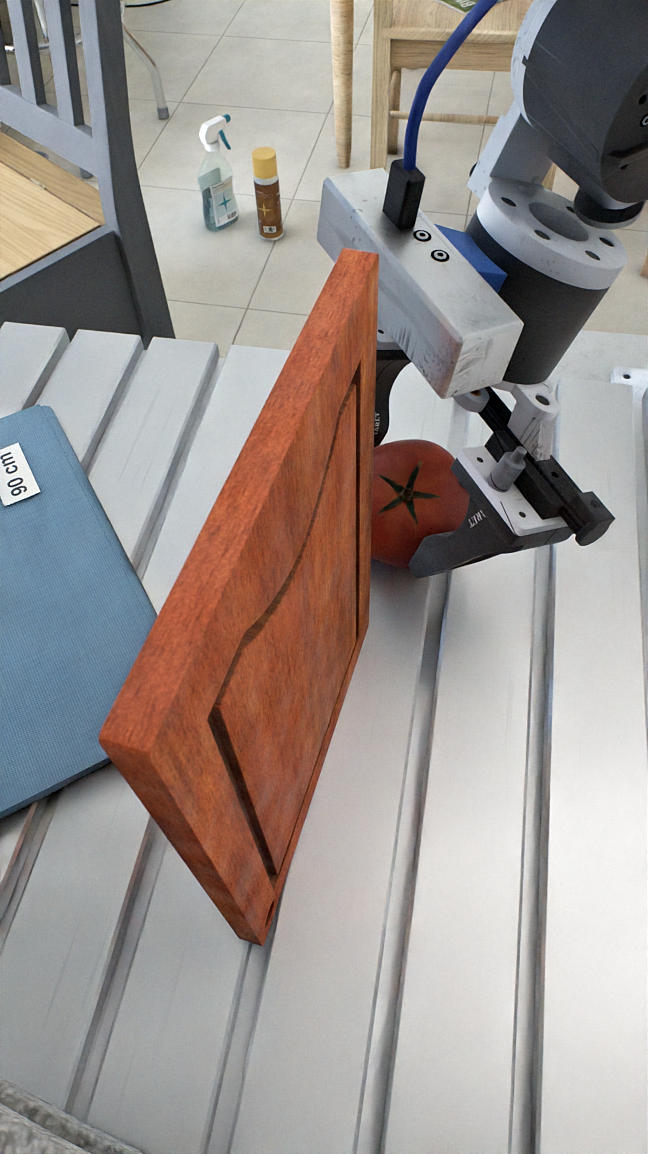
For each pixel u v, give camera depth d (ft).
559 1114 0.894
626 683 1.192
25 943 1.011
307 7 8.743
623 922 1.005
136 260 3.957
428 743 1.162
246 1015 0.993
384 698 1.189
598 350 3.130
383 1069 0.956
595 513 0.917
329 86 7.701
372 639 1.247
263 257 6.162
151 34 8.467
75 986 0.981
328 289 0.676
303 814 1.062
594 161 0.775
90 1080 0.958
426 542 1.139
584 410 1.517
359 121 7.304
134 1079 0.924
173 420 1.533
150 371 1.614
